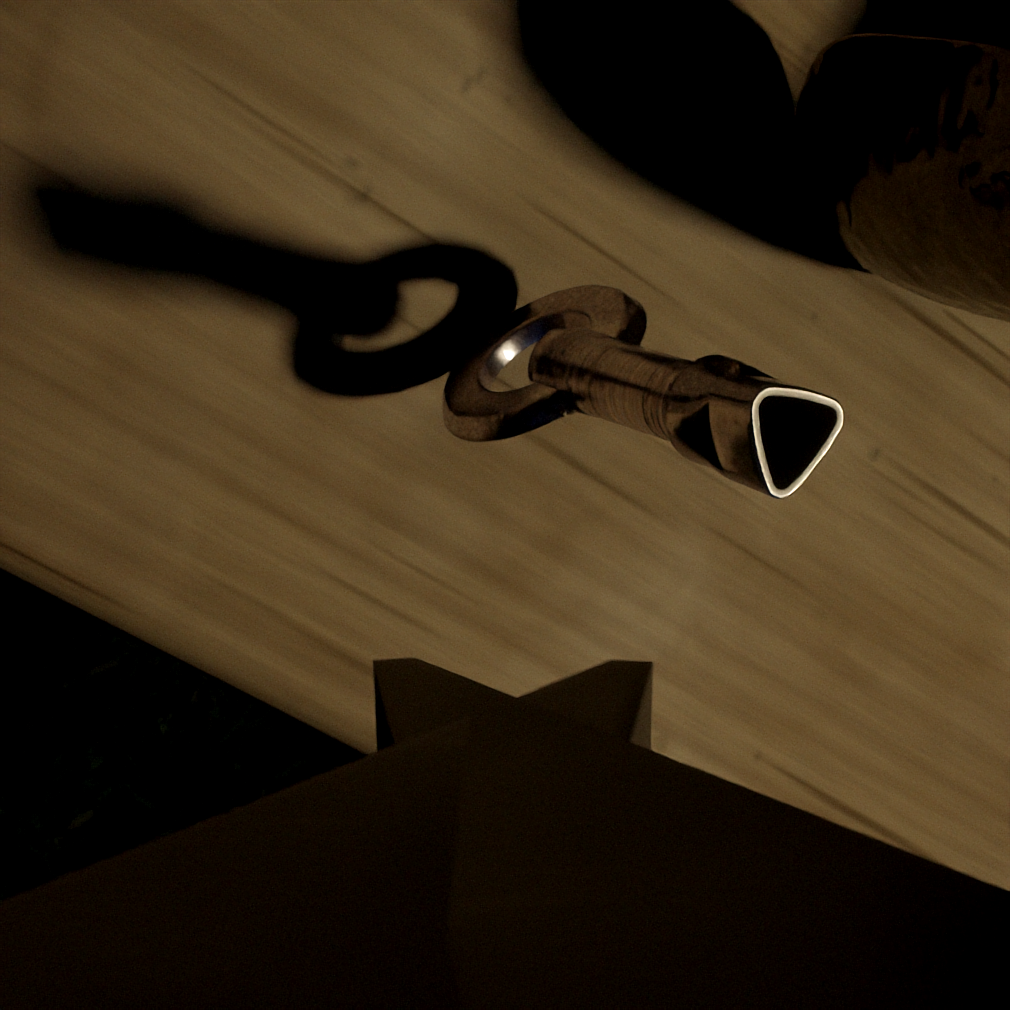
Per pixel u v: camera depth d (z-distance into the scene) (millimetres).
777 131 308
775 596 321
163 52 268
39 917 61
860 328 320
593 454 304
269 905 62
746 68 304
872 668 331
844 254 316
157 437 276
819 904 61
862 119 294
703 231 305
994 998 54
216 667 287
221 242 276
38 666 934
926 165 285
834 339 318
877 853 66
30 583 276
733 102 304
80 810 953
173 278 274
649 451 308
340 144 280
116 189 269
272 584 287
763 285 311
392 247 286
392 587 294
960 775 342
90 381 271
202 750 964
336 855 67
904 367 324
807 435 250
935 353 326
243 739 979
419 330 289
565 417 301
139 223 271
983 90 277
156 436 276
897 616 332
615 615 310
